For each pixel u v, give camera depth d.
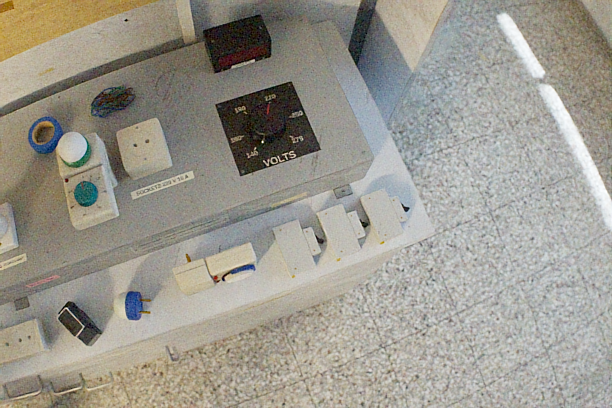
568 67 2.084
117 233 0.672
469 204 1.807
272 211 0.796
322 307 1.644
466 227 1.777
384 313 1.654
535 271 1.746
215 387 1.529
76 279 0.731
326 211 0.785
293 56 0.787
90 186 0.602
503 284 1.720
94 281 0.734
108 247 0.664
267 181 0.715
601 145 1.962
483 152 1.883
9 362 0.657
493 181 1.847
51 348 0.688
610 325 1.699
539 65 2.063
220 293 0.748
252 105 0.752
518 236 1.784
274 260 0.771
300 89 0.768
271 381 1.552
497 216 1.802
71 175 0.621
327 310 1.642
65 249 0.657
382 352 1.611
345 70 0.892
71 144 0.583
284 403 1.532
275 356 1.579
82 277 0.734
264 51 0.757
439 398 1.573
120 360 1.107
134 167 0.663
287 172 0.722
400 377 1.588
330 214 0.784
